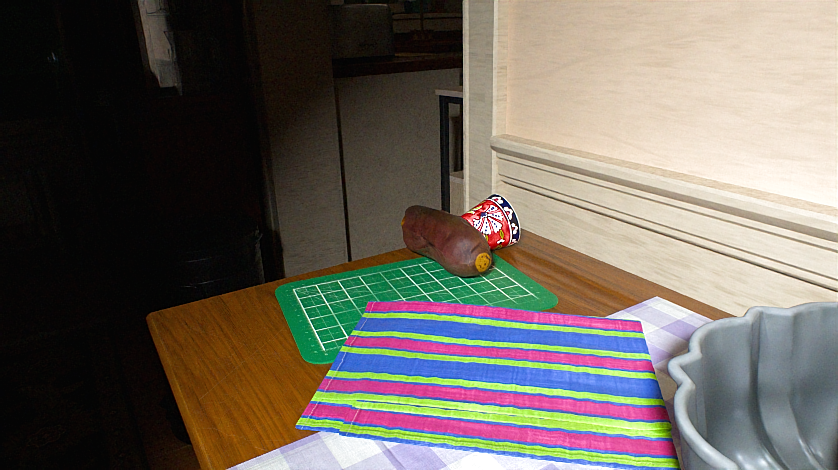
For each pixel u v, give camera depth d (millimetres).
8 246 2933
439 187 2295
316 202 1917
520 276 661
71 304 2378
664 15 590
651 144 635
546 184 770
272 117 1759
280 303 616
